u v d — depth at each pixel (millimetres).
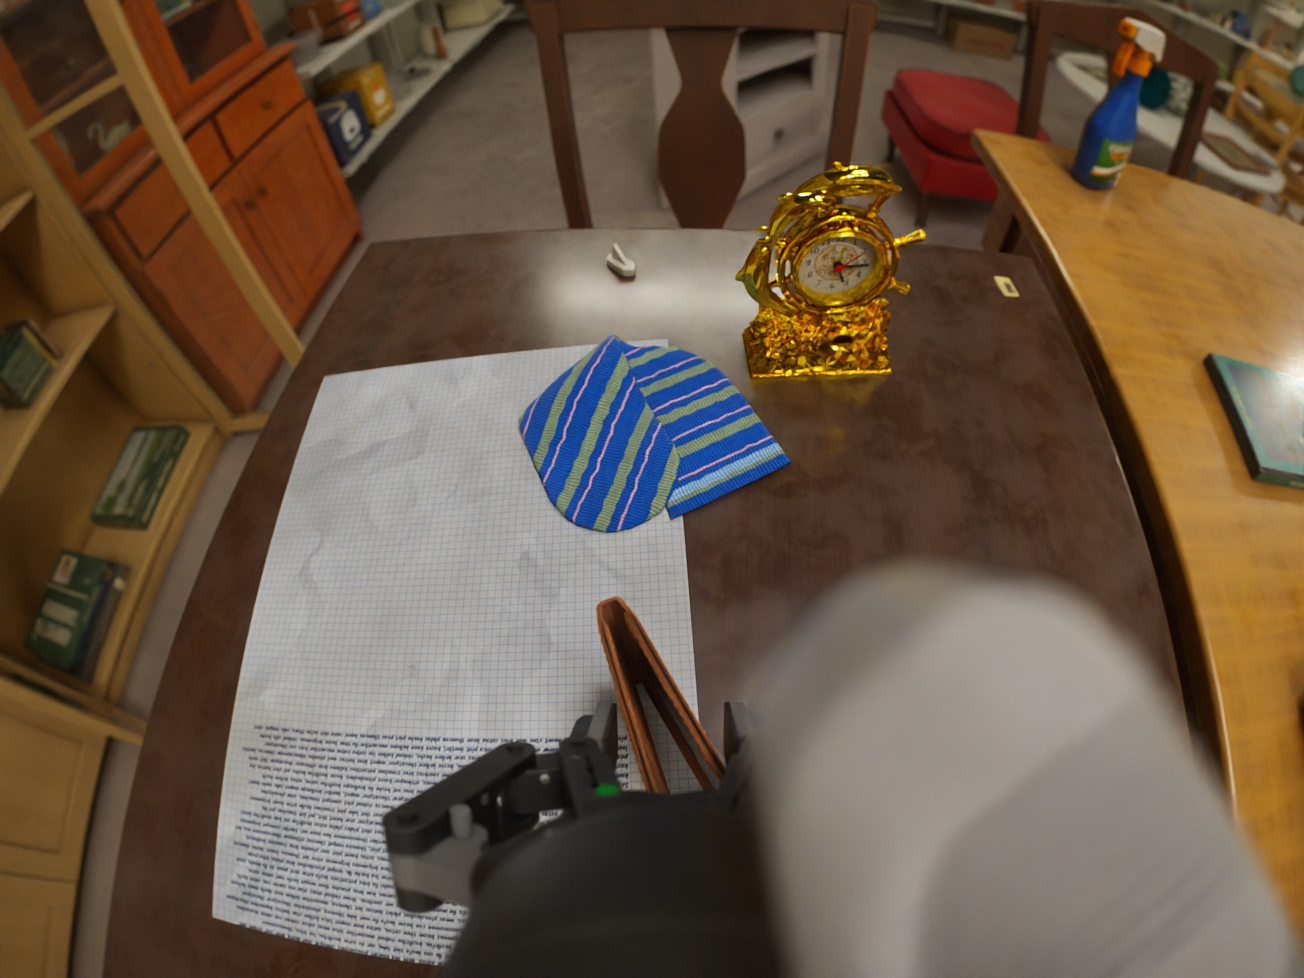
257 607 355
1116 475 371
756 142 1786
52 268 882
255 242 1361
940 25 2958
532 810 158
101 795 906
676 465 388
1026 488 371
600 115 2315
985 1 2588
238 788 288
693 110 696
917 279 492
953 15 2851
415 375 459
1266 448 346
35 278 901
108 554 1153
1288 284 492
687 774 292
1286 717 247
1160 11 2396
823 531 365
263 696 321
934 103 1526
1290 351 426
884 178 308
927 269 500
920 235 344
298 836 275
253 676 328
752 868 69
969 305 472
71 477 1129
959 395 418
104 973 206
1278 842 206
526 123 2327
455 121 2425
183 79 1024
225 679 327
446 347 475
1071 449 386
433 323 493
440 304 507
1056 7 646
